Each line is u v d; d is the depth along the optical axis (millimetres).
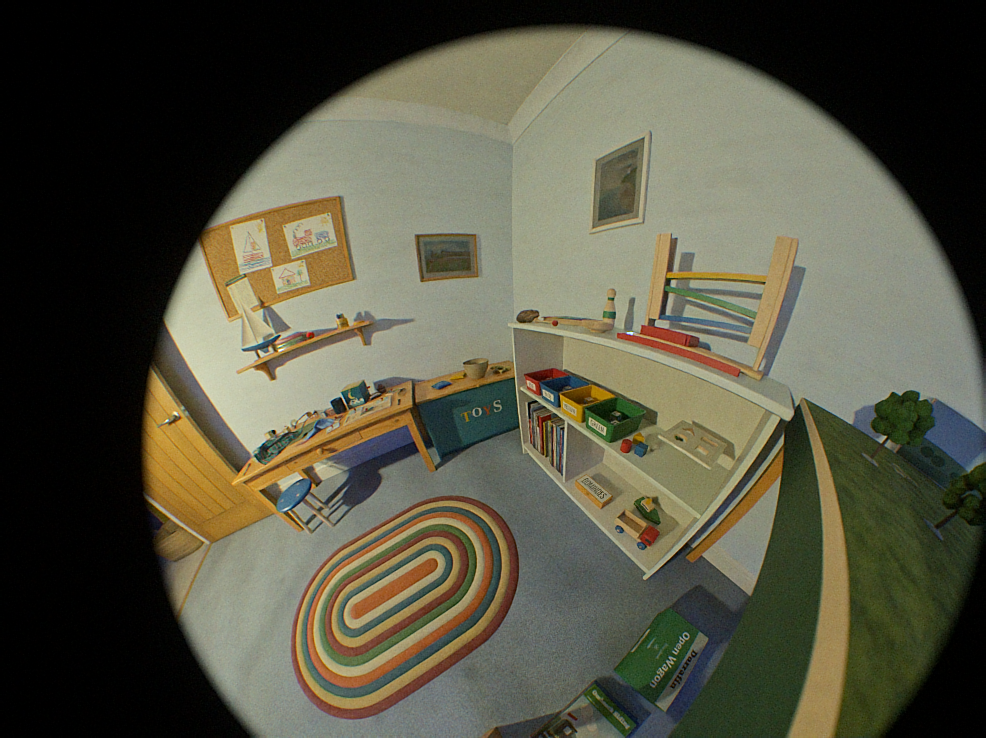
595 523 1023
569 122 355
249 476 403
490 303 1317
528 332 966
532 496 1146
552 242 853
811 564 87
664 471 628
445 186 628
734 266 377
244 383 437
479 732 313
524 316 837
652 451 707
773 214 221
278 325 480
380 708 280
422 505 1023
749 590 659
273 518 690
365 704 270
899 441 97
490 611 655
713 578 759
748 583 659
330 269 541
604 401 813
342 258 552
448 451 1339
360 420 788
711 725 51
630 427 758
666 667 432
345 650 383
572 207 649
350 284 669
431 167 504
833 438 190
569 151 463
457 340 1330
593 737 313
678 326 614
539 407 1196
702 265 445
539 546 912
